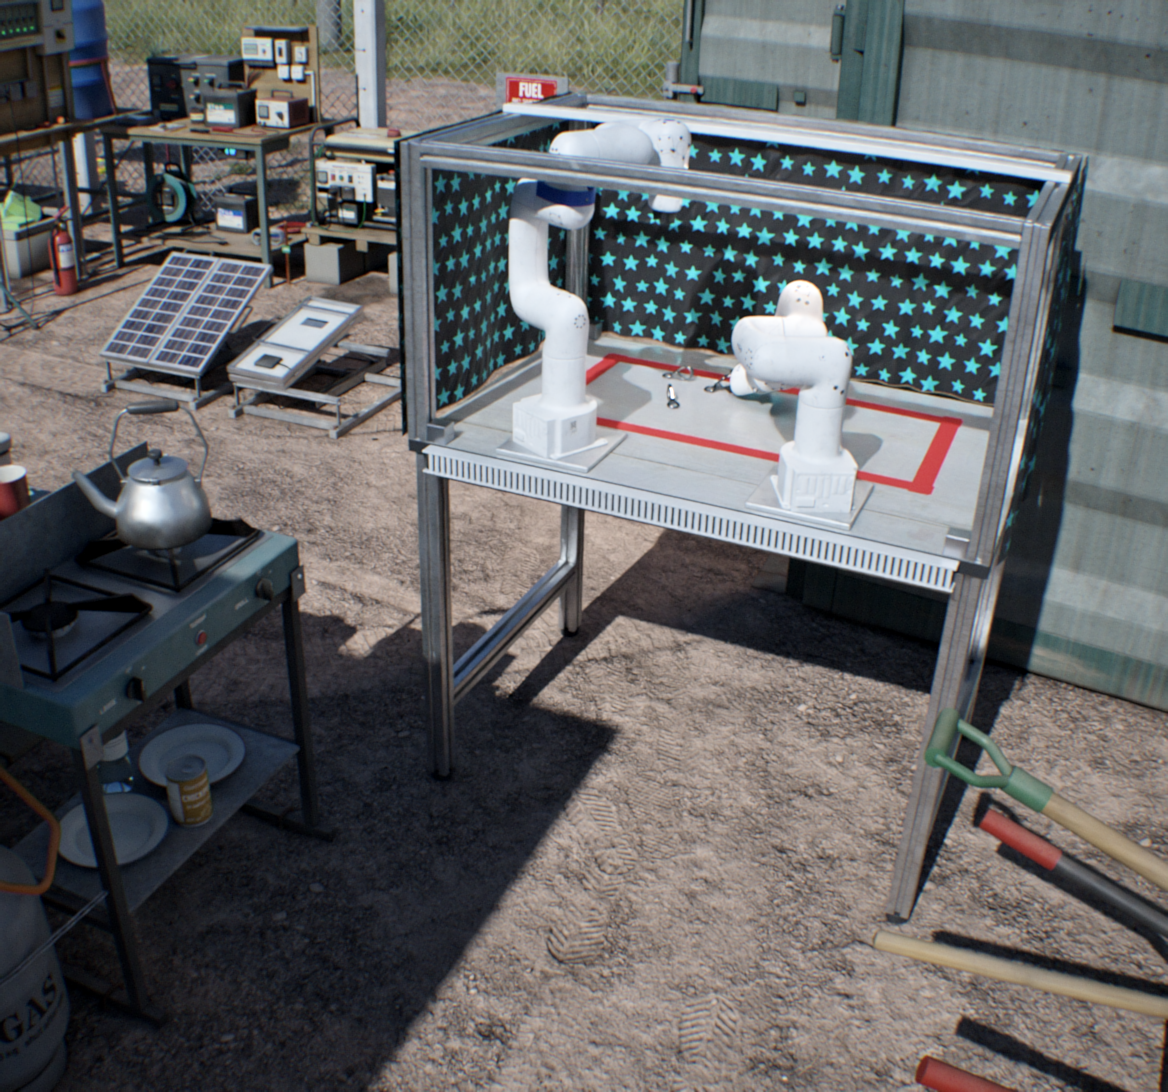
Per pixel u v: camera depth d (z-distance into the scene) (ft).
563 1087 6.759
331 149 19.160
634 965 7.587
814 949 7.730
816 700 10.153
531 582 11.708
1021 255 5.895
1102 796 9.104
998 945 7.758
